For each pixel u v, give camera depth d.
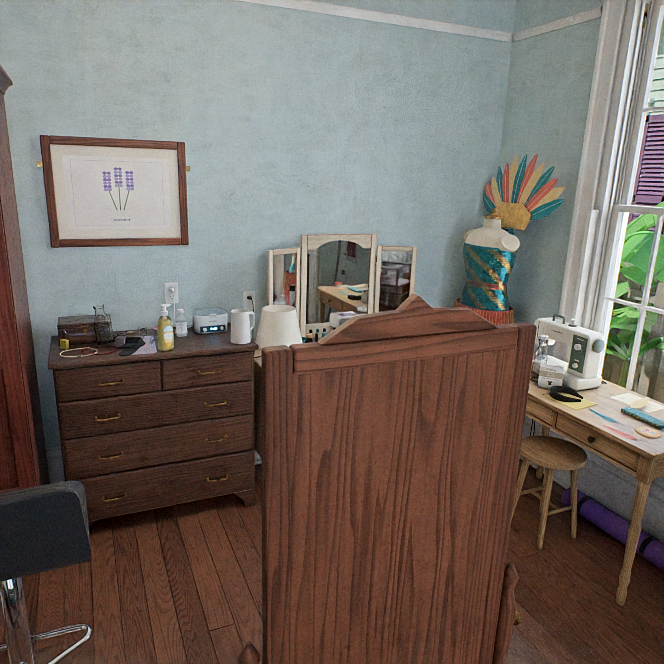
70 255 2.796
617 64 2.826
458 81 3.398
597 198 3.000
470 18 3.322
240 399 2.839
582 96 3.031
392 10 3.123
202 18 2.756
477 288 3.356
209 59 2.816
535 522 2.986
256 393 3.129
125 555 2.633
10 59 2.494
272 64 2.943
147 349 2.659
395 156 3.361
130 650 2.116
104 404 2.573
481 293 3.336
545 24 3.192
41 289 2.784
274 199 3.135
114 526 2.843
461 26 3.287
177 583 2.466
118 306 2.951
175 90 2.791
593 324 3.161
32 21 2.490
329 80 3.085
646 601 2.446
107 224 2.815
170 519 2.915
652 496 2.821
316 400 0.818
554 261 3.307
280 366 0.778
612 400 2.702
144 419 2.667
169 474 2.791
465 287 3.473
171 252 2.987
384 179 3.372
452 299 3.806
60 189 2.692
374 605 0.973
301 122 3.083
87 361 2.481
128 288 2.948
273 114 3.012
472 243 3.326
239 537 2.788
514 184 3.350
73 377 2.488
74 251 2.799
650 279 2.838
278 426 0.802
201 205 2.986
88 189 2.740
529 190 3.241
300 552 0.879
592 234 3.021
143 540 2.743
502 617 1.122
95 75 2.639
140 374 2.603
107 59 2.641
